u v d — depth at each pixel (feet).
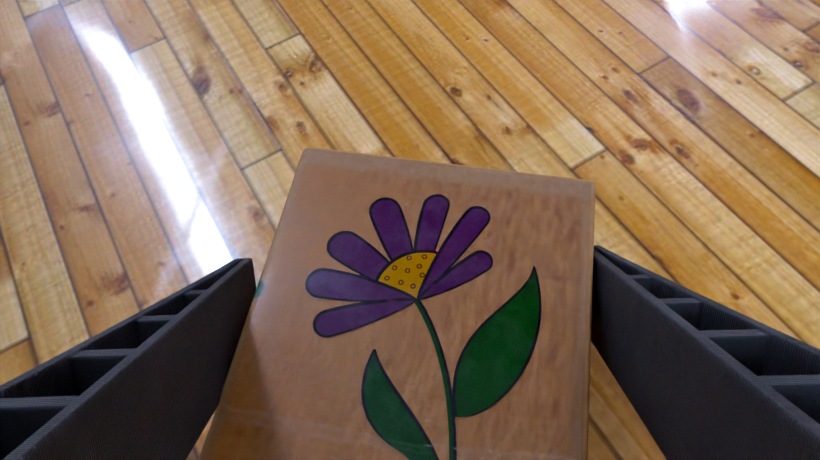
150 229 0.509
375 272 0.385
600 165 0.515
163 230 0.508
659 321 0.284
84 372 0.261
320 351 0.361
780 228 0.474
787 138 0.517
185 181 0.533
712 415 0.235
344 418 0.340
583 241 0.388
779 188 0.493
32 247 0.507
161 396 0.274
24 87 0.604
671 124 0.532
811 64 0.557
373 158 0.432
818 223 0.474
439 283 0.378
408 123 0.551
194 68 0.604
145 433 0.258
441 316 0.368
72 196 0.532
